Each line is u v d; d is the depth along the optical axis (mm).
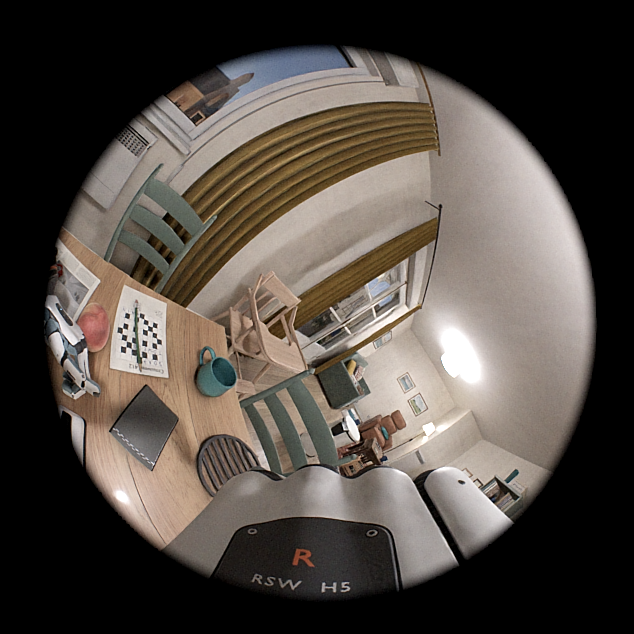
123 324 190
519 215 387
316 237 1222
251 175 567
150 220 351
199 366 372
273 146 487
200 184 476
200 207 549
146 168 265
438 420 3390
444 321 2463
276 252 1188
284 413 600
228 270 1114
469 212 852
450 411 3346
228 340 1625
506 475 624
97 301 127
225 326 1556
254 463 327
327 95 324
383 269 1481
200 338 425
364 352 4422
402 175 930
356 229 1290
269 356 726
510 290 819
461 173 632
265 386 1768
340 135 489
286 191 728
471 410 2447
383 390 4448
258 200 696
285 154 537
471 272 1279
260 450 1121
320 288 1413
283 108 363
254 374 1719
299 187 711
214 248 747
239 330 967
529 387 727
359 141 531
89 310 84
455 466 1934
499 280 918
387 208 1192
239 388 1004
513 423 992
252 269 1212
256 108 315
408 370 4359
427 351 4145
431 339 3464
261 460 1049
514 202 365
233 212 657
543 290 429
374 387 4576
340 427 1474
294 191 718
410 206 1229
